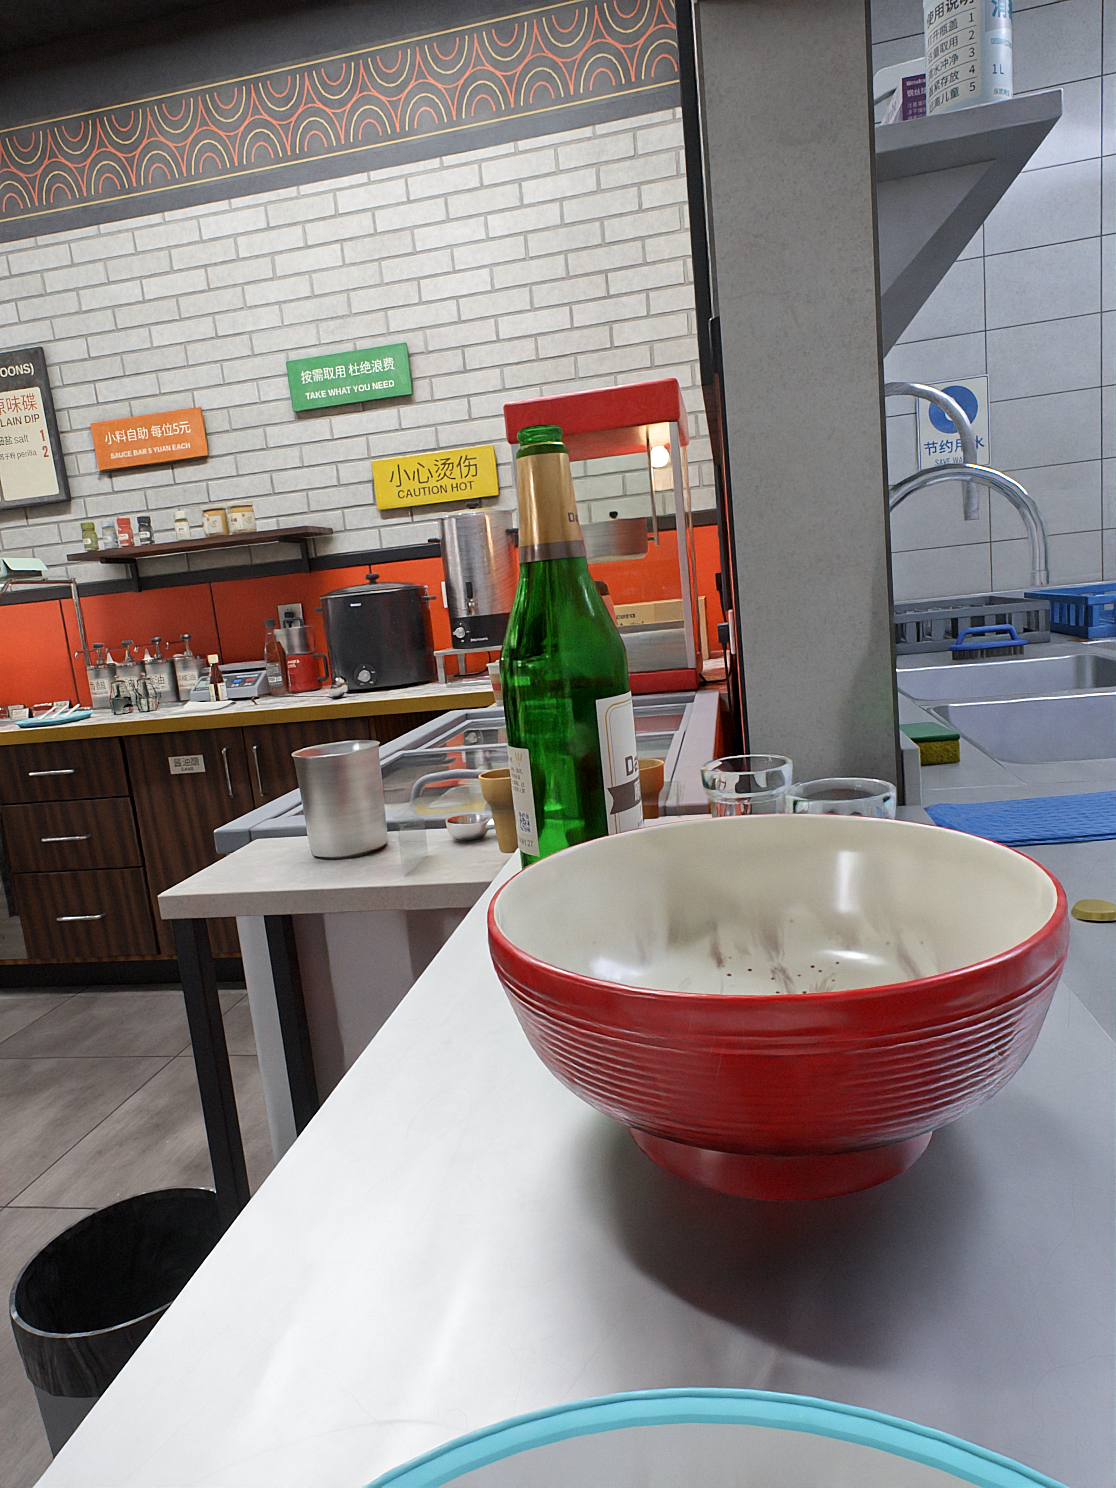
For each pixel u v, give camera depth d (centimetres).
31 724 288.6
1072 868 73.1
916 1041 25.1
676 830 43.4
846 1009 24.7
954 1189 30.0
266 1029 117.1
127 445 331.7
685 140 99.6
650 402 193.5
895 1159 31.0
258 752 274.6
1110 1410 22.1
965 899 37.1
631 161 287.7
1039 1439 21.6
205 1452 23.5
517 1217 30.8
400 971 112.3
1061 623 244.3
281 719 269.4
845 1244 28.1
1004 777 103.2
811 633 74.8
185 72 308.2
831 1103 25.8
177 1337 27.3
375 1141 36.0
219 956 290.9
